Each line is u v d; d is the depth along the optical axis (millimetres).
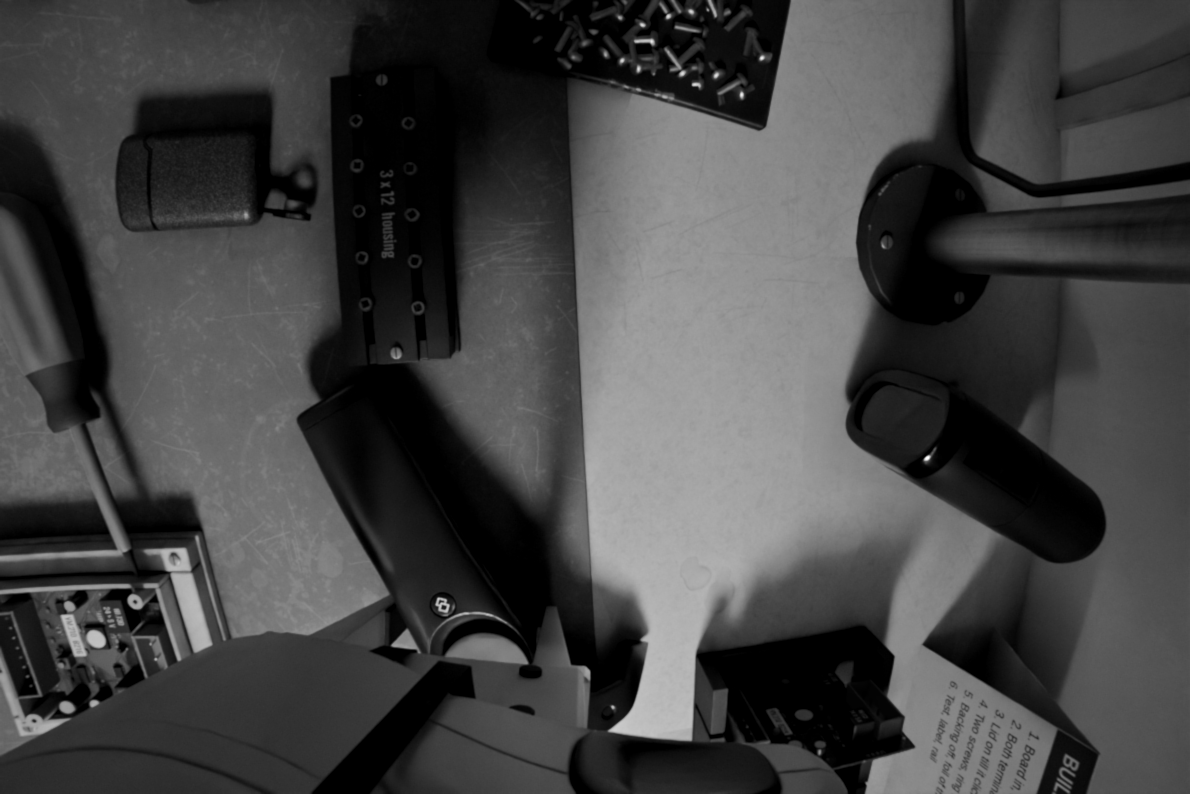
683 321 270
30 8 200
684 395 277
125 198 205
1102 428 278
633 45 230
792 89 255
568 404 268
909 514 309
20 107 206
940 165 272
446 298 231
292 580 266
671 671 307
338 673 85
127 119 214
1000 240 210
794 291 275
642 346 270
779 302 275
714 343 274
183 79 214
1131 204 156
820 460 294
